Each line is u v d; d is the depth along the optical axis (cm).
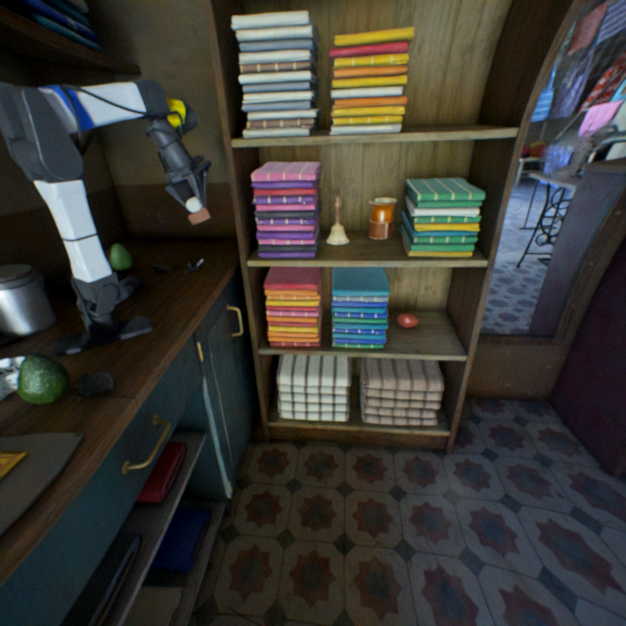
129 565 76.2
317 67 116.9
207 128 130.4
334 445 156.1
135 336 83.1
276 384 173.4
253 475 144.9
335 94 94.1
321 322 148.9
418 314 152.9
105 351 78.3
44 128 61.8
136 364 73.7
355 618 104.9
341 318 127.6
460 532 122.8
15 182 104.3
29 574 49.3
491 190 107.2
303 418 151.7
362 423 150.6
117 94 71.3
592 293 145.3
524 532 123.6
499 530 123.6
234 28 90.0
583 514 130.2
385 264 112.9
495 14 108.3
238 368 131.7
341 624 104.1
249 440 160.4
